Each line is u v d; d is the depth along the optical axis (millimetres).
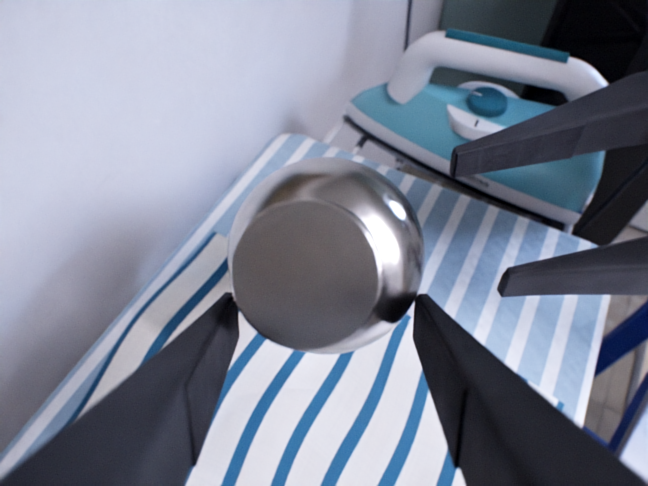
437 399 136
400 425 344
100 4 410
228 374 368
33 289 478
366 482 323
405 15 1100
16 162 404
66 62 405
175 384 110
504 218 455
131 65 469
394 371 368
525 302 403
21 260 450
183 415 111
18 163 406
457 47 429
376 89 517
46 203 449
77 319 555
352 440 339
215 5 537
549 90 1143
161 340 384
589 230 1163
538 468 82
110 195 519
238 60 618
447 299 405
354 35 901
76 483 78
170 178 598
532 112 465
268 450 335
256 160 504
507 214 459
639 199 1077
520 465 84
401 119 505
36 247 460
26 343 499
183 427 111
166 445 99
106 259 556
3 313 457
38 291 485
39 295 488
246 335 386
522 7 1214
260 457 333
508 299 404
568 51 1033
